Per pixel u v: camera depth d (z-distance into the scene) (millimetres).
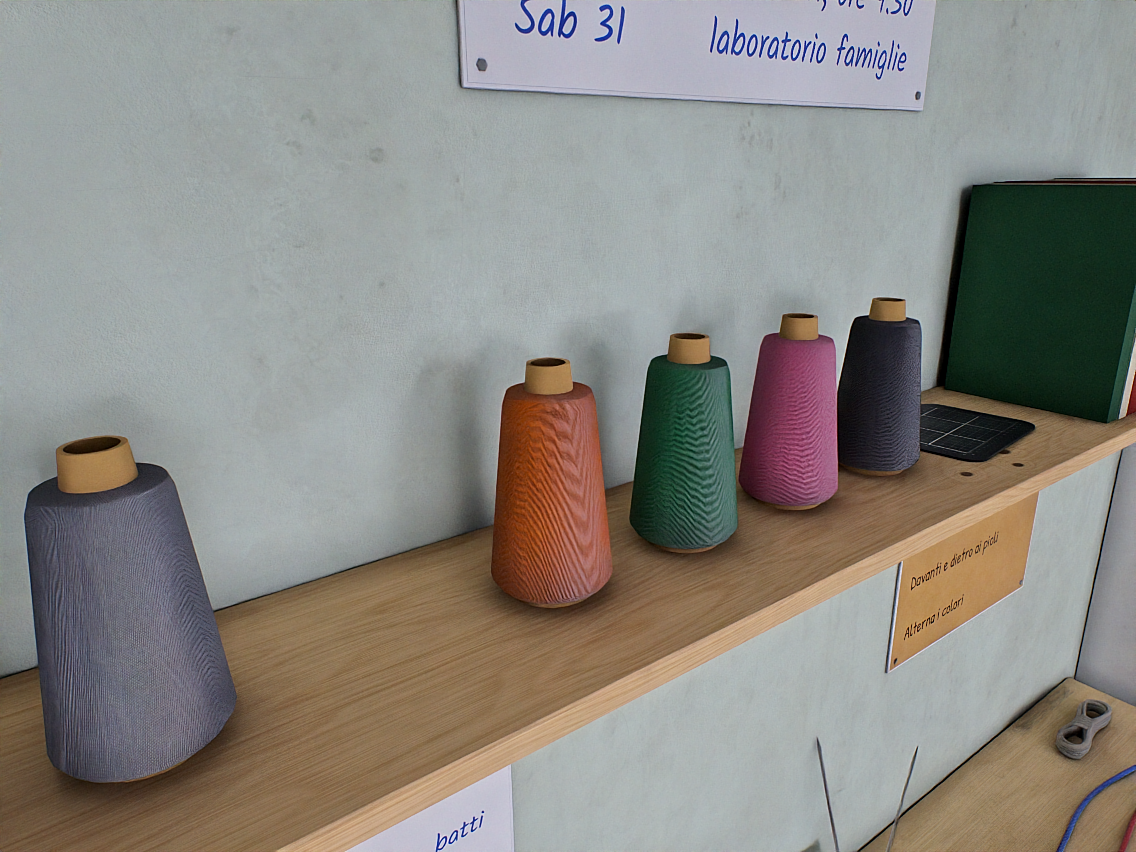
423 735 441
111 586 378
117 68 460
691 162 742
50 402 479
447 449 654
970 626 1380
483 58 587
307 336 562
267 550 582
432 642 527
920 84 917
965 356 1067
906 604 1205
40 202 453
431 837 737
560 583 548
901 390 767
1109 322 927
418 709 462
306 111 527
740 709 1009
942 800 1414
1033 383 1006
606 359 736
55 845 374
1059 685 1720
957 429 925
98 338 486
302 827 381
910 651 1250
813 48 796
